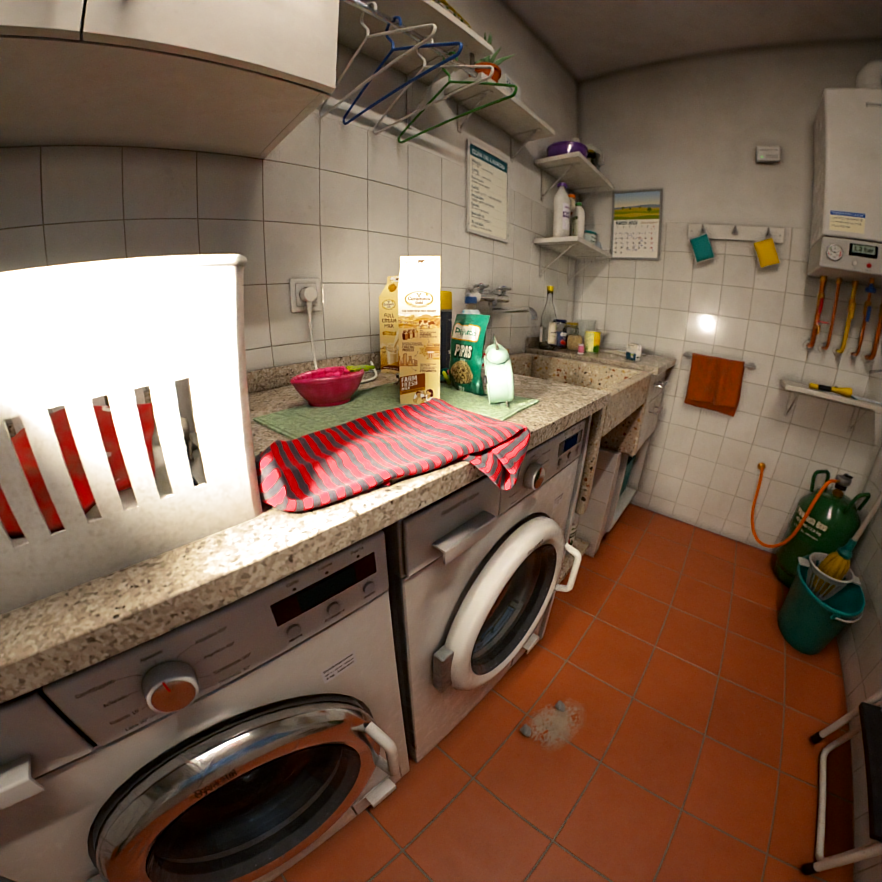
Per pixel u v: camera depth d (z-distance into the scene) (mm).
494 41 947
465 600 591
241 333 242
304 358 859
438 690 607
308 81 379
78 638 152
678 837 477
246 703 315
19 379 139
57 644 142
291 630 333
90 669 191
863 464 1020
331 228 802
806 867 299
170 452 226
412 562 457
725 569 1346
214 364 233
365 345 984
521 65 1085
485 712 874
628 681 921
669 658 974
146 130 403
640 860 452
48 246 397
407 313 578
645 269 1562
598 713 835
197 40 258
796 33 624
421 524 449
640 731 759
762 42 748
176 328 204
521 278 1455
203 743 269
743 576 1283
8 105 211
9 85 184
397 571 467
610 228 1616
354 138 754
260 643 311
